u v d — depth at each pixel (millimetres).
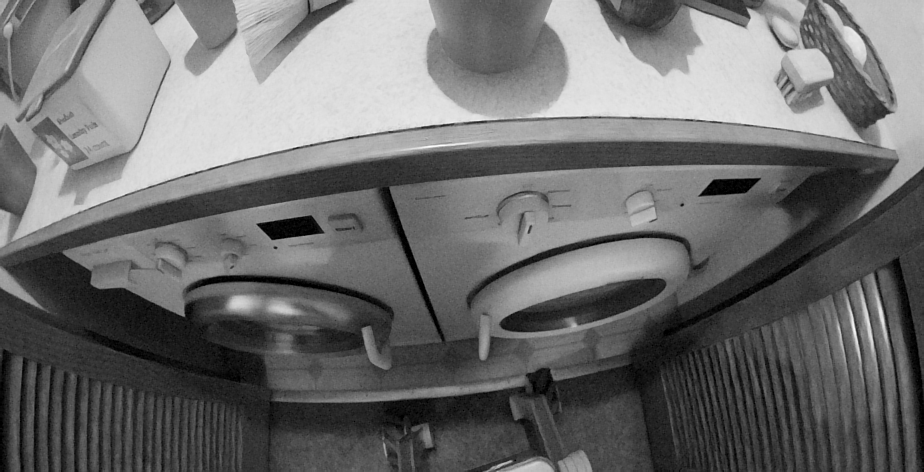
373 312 580
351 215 325
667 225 466
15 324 154
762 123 259
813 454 358
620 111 246
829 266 338
